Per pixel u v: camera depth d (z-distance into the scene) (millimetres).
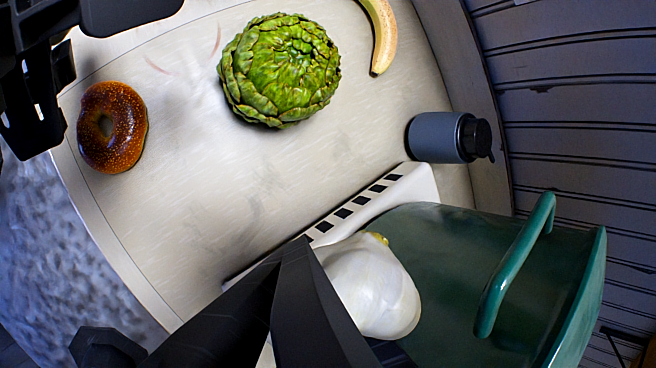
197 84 272
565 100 290
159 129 256
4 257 207
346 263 74
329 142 362
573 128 298
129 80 230
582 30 209
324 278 58
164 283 269
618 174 245
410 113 429
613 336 283
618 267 274
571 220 360
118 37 212
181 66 259
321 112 352
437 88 459
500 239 178
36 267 255
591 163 290
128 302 362
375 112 394
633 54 154
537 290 119
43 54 64
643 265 219
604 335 314
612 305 292
